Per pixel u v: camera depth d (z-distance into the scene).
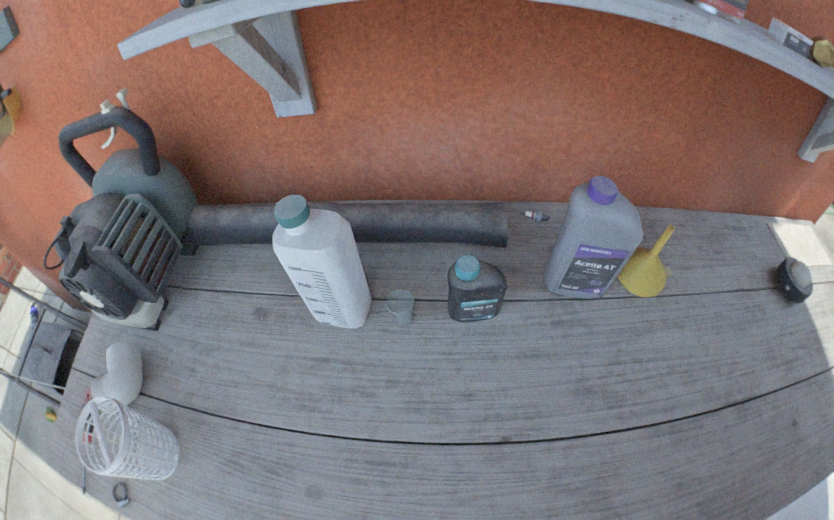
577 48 0.426
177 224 0.551
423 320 0.532
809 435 0.298
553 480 0.369
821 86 0.198
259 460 0.399
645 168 0.587
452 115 0.543
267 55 0.372
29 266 1.128
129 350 0.446
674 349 0.462
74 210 0.404
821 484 0.516
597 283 0.492
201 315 0.547
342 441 0.420
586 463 0.377
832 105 0.328
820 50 0.211
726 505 0.286
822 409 0.316
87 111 0.495
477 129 0.562
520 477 0.378
